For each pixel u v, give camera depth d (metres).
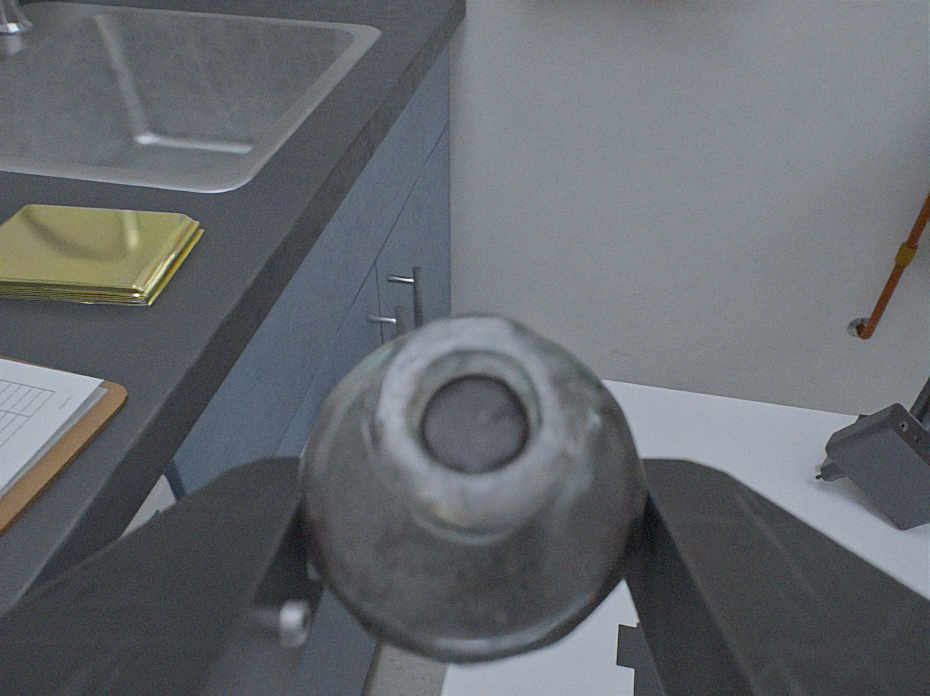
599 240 1.262
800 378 1.374
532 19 1.048
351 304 0.784
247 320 0.478
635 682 0.454
